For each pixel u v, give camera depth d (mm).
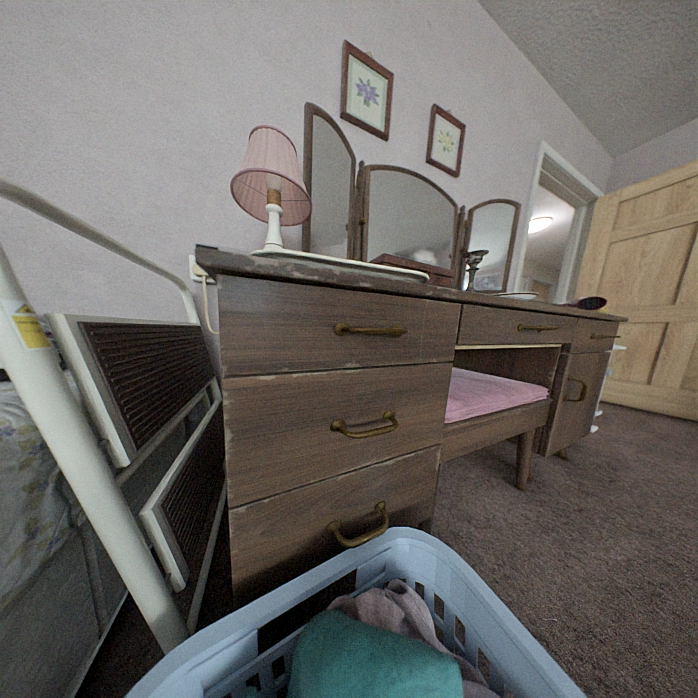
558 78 935
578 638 286
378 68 607
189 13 435
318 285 206
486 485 571
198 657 162
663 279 1126
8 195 144
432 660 143
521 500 522
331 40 554
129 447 190
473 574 220
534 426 493
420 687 129
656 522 470
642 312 1183
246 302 174
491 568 369
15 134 369
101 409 172
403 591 234
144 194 452
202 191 493
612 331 585
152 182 454
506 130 892
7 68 355
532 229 2176
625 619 307
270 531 222
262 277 179
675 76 918
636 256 1206
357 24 575
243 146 512
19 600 171
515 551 399
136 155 437
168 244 483
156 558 372
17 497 147
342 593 329
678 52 840
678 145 1139
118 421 184
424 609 204
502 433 431
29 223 393
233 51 475
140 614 299
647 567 377
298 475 225
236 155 509
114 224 441
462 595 219
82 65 388
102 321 191
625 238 1235
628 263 1233
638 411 1171
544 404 496
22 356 132
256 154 285
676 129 1144
